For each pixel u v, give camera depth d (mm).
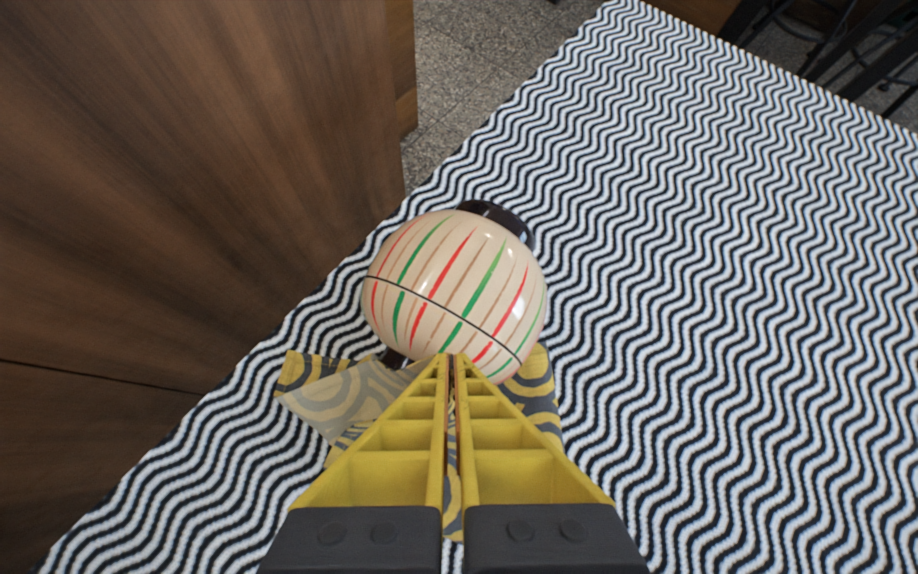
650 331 311
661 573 245
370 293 208
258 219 506
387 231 333
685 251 343
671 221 355
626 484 265
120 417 528
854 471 277
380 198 737
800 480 272
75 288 366
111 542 235
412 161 1287
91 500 590
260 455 258
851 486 273
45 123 274
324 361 284
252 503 247
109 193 338
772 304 327
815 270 343
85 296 379
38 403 410
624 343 305
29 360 373
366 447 89
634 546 59
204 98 353
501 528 62
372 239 329
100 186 328
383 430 97
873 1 1555
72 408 451
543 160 375
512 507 67
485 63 1500
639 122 404
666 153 389
